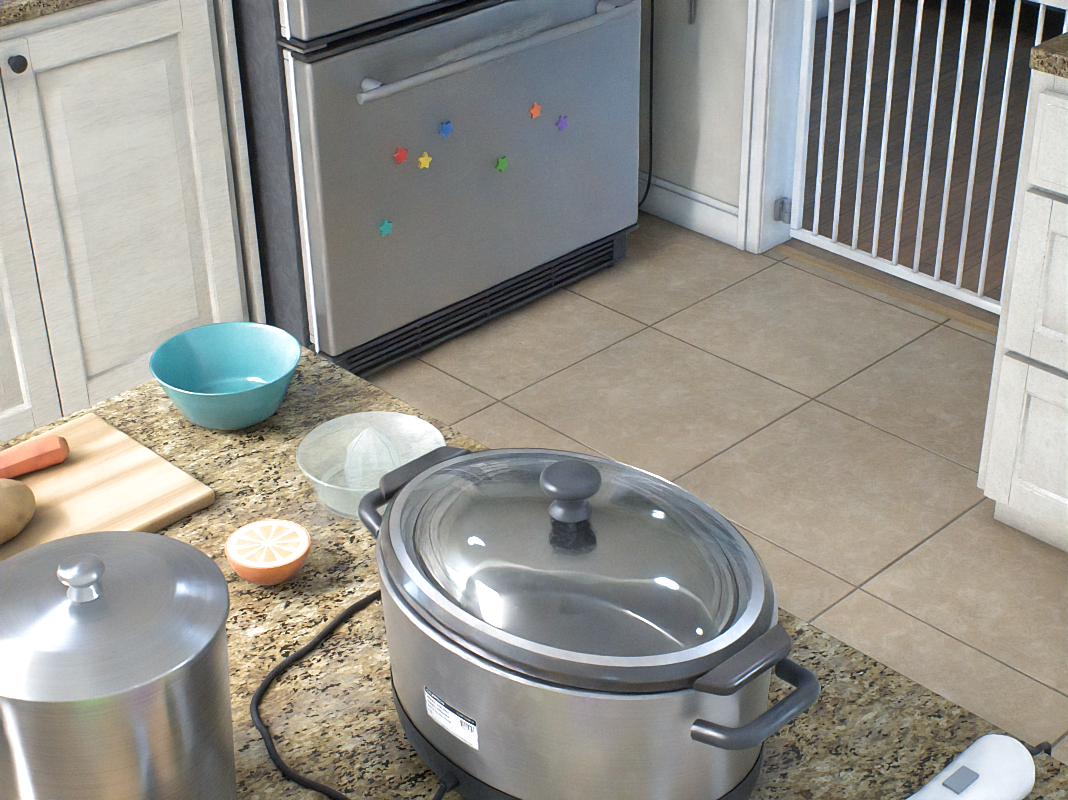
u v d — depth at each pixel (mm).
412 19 3362
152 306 3372
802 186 4066
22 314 3170
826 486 3291
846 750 1324
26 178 3074
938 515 3201
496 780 1224
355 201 3394
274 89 3298
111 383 3369
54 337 3237
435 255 3605
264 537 1512
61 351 3260
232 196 3437
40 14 2995
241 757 1329
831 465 3354
